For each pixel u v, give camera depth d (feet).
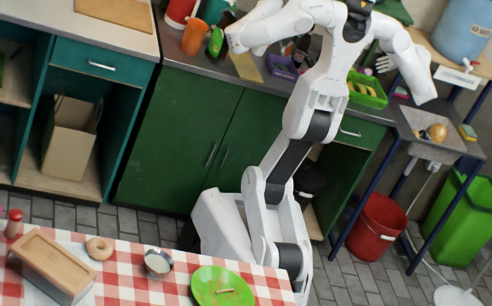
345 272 14.153
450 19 12.929
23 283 7.695
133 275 8.370
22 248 7.720
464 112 14.958
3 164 12.157
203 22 11.605
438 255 15.440
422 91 11.099
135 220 12.900
